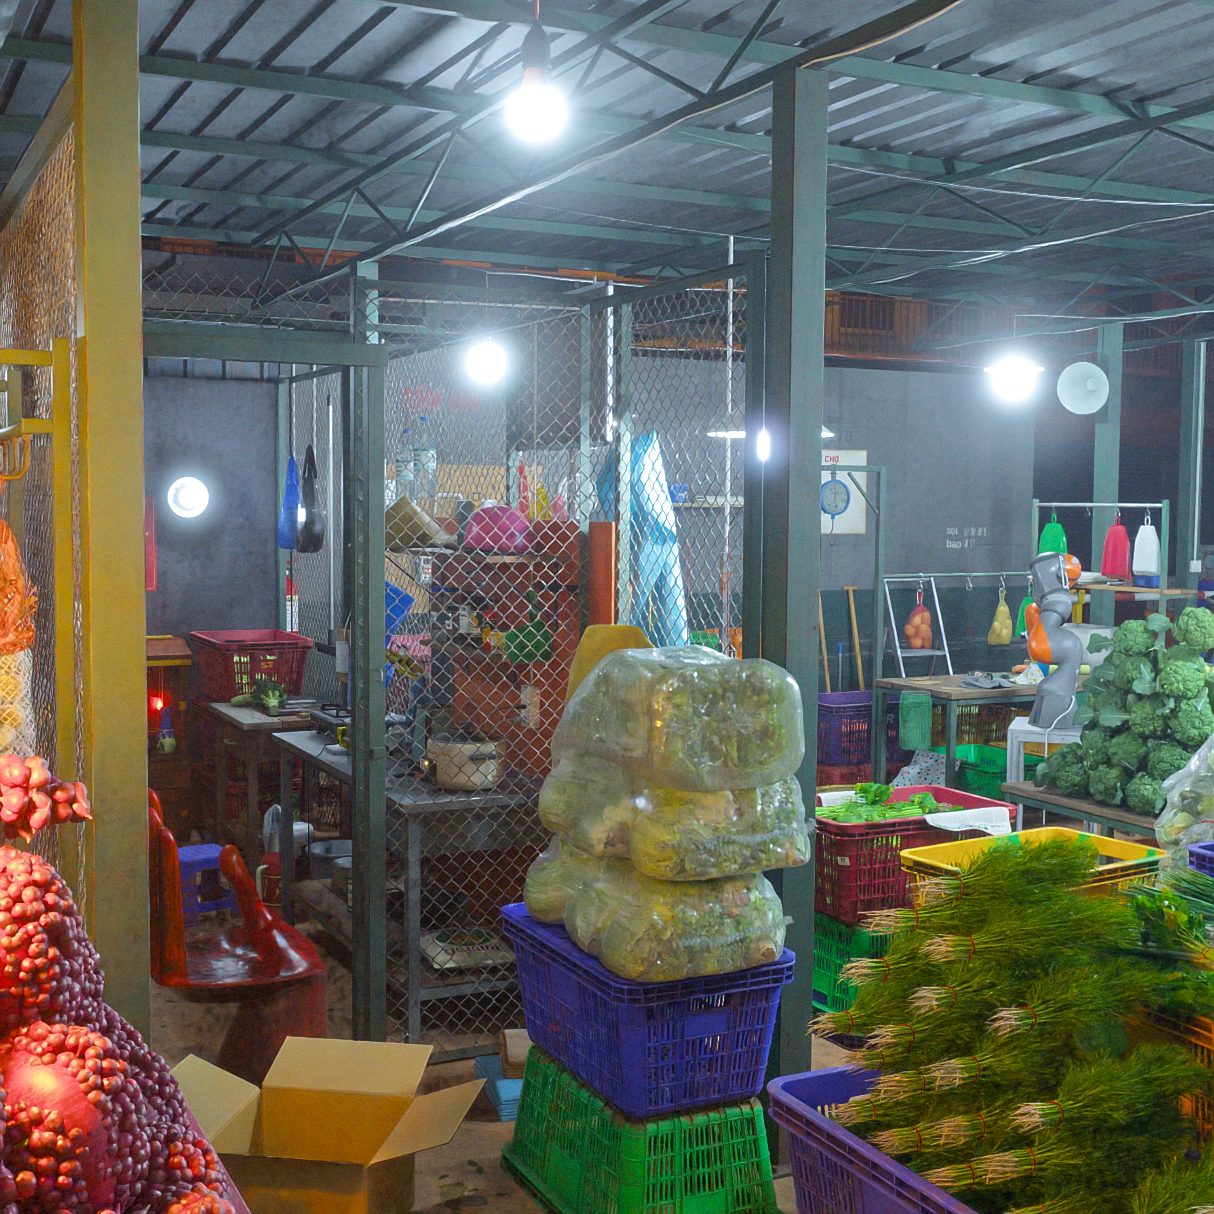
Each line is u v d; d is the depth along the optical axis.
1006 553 11.217
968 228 8.294
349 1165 3.352
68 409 2.307
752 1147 3.546
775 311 3.872
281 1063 3.862
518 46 5.182
